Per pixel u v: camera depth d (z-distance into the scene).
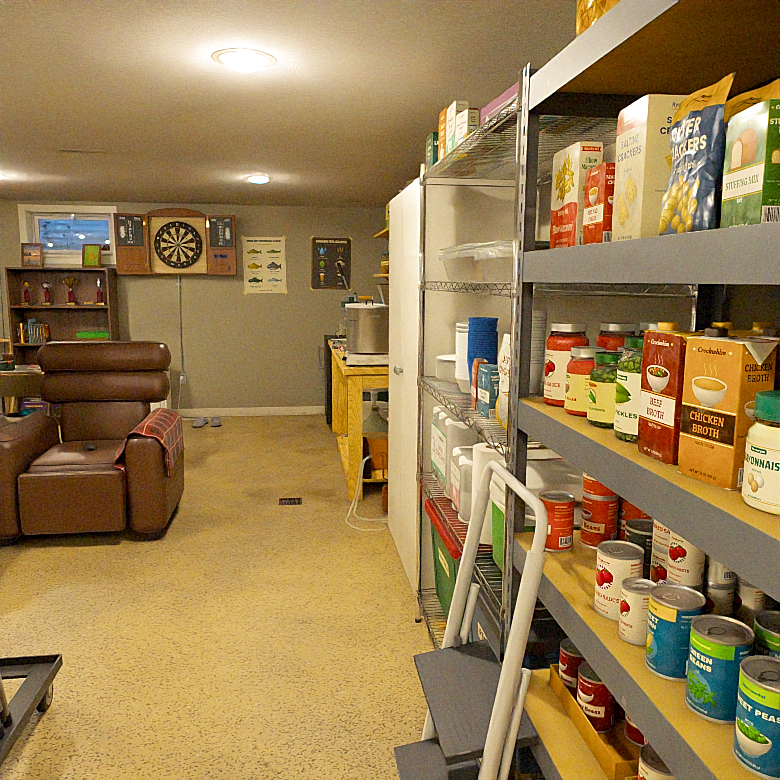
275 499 4.461
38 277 6.664
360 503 4.392
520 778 1.973
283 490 4.652
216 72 2.472
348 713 2.263
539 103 1.419
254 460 5.418
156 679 2.448
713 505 0.788
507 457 1.562
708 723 0.891
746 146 0.796
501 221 2.707
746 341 0.831
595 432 1.168
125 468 3.642
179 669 2.512
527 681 1.325
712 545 0.790
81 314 6.773
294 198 6.292
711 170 0.879
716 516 0.782
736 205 0.819
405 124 3.277
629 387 1.081
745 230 0.723
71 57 2.315
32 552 3.573
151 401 4.240
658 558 1.179
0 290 6.666
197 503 4.371
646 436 1.011
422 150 3.929
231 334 7.041
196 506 4.313
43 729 2.173
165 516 3.710
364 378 4.319
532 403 1.442
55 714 2.248
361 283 7.147
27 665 2.291
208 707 2.290
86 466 3.636
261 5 1.865
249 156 4.157
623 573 1.145
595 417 1.209
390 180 5.117
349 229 7.043
